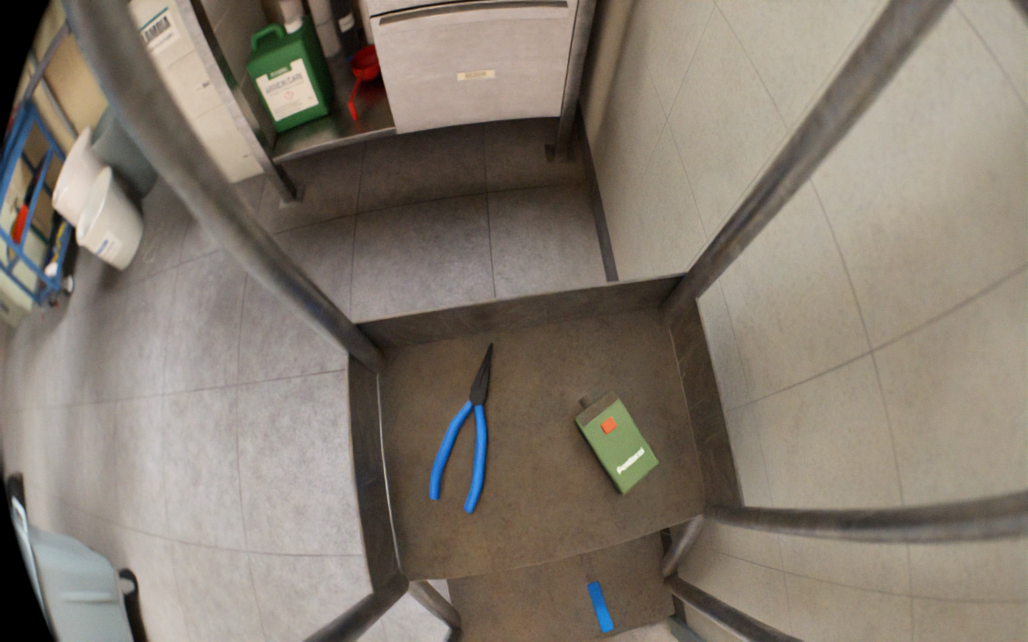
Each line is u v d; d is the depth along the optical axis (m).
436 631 0.665
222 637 0.456
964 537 0.125
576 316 0.490
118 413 0.498
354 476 0.306
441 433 0.420
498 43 0.701
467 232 0.985
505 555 0.392
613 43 0.747
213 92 0.564
